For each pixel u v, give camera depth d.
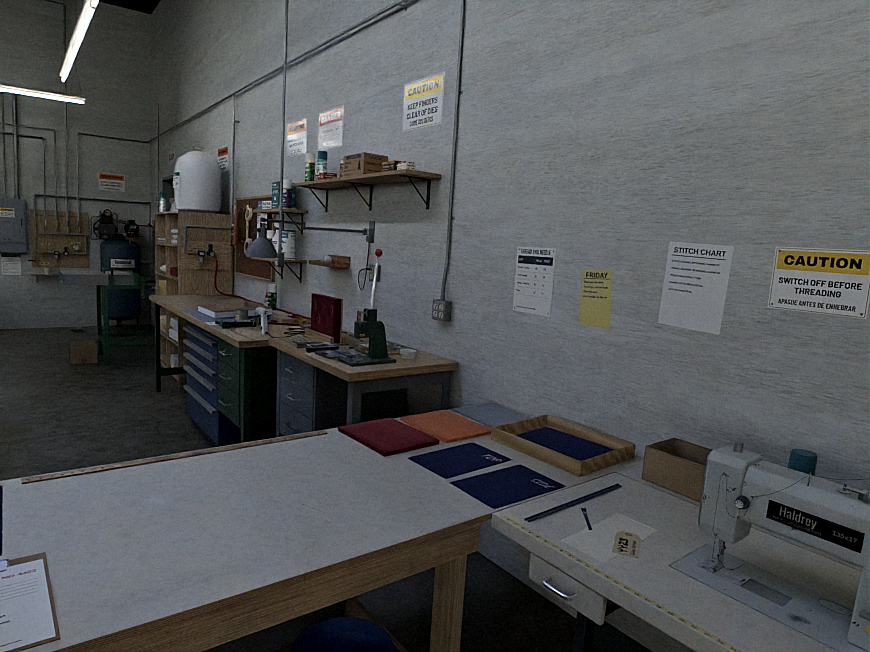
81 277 5.730
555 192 2.264
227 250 5.349
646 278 1.958
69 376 5.415
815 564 1.311
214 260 5.289
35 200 7.591
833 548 1.050
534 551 1.377
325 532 1.343
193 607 1.037
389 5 3.048
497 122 2.509
